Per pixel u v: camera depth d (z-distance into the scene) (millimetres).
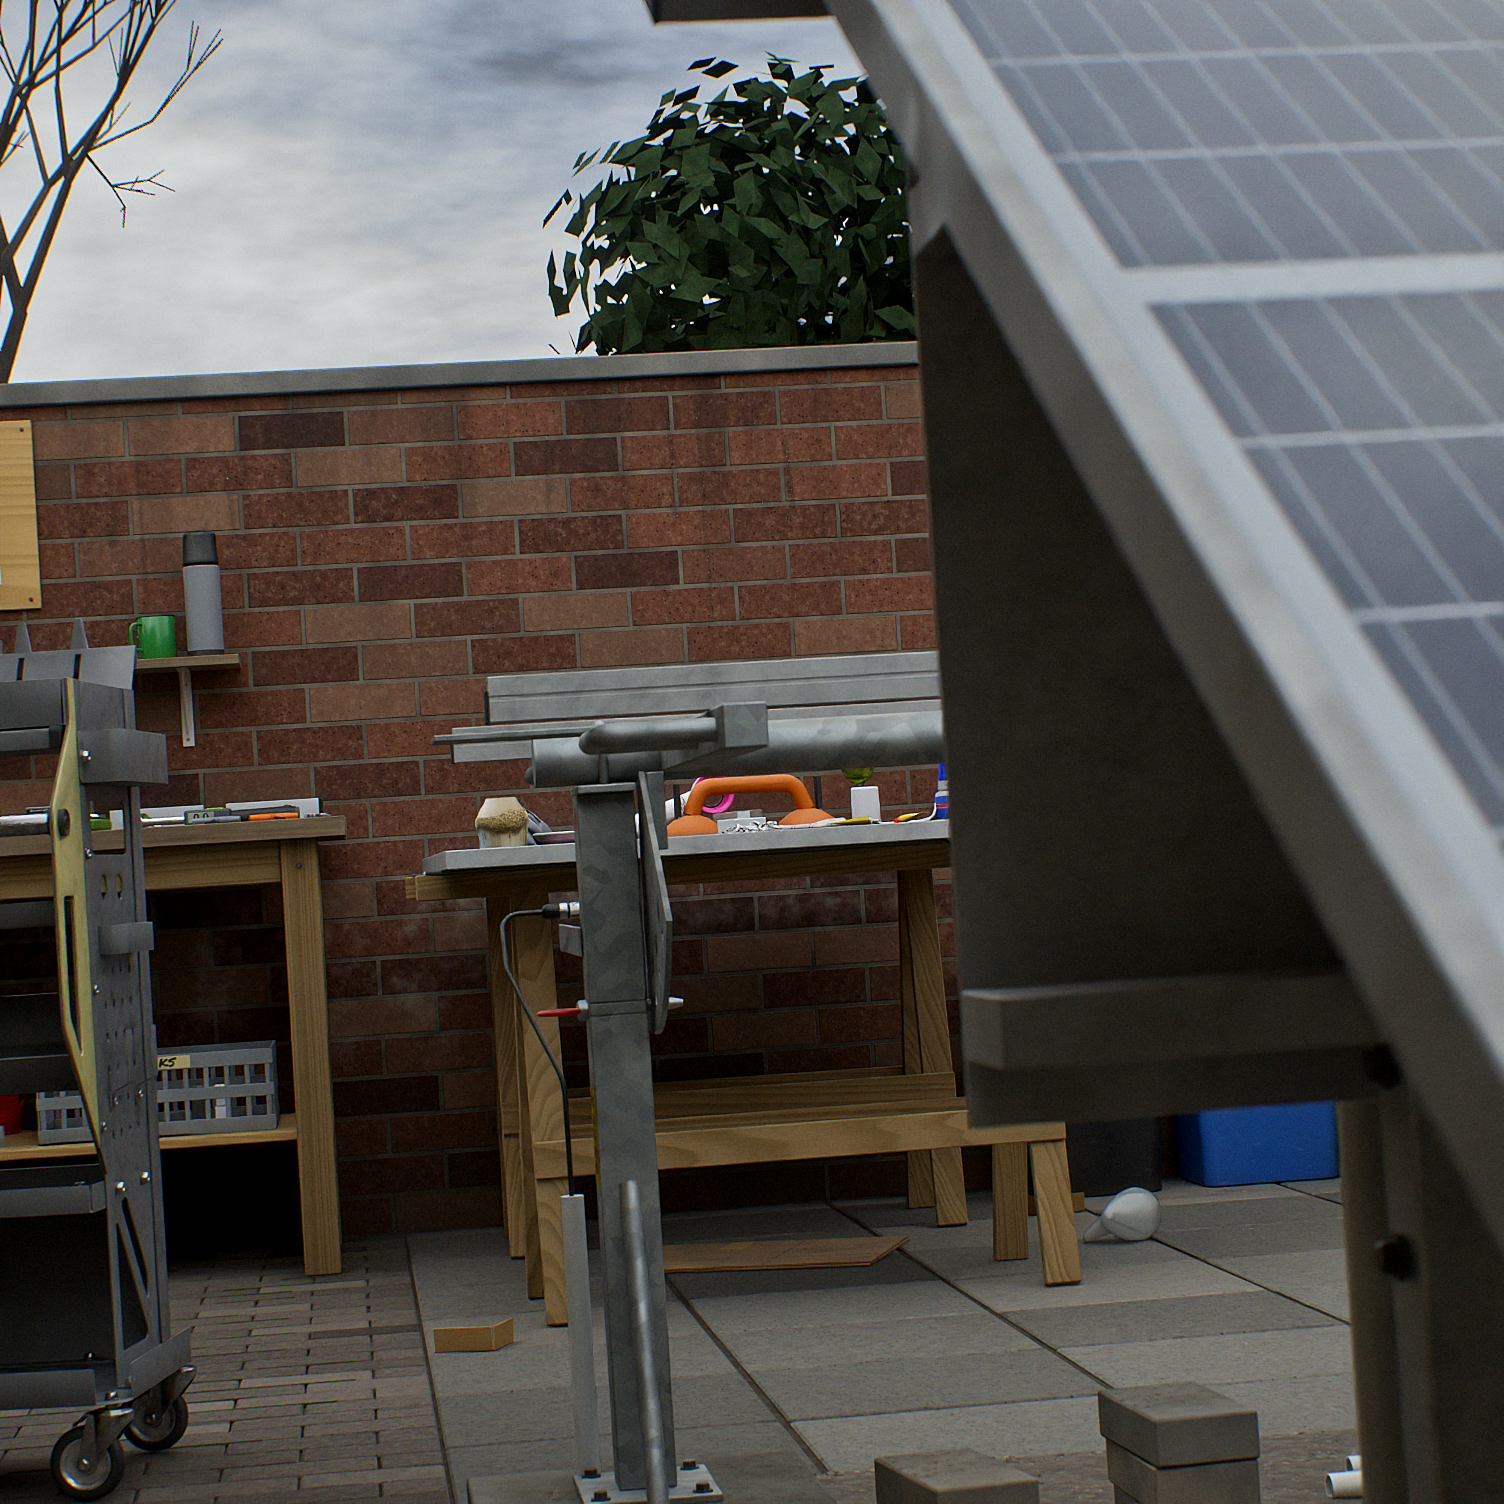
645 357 7516
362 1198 7393
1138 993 1434
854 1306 5744
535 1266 6106
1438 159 964
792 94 9740
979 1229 6783
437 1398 5030
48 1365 4690
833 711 4135
